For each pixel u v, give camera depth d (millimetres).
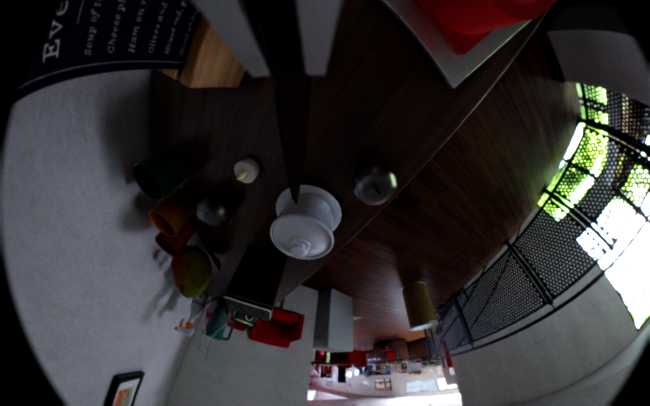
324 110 188
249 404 840
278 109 55
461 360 2640
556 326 1328
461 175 1174
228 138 207
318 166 233
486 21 71
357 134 205
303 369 1352
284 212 216
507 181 1168
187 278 276
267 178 247
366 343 5955
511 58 118
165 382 473
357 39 138
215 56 99
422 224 1505
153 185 261
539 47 477
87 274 108
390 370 6494
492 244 1724
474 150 1039
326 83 169
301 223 203
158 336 409
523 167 1065
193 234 347
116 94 99
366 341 5572
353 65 155
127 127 144
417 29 117
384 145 212
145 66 56
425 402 3530
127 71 97
